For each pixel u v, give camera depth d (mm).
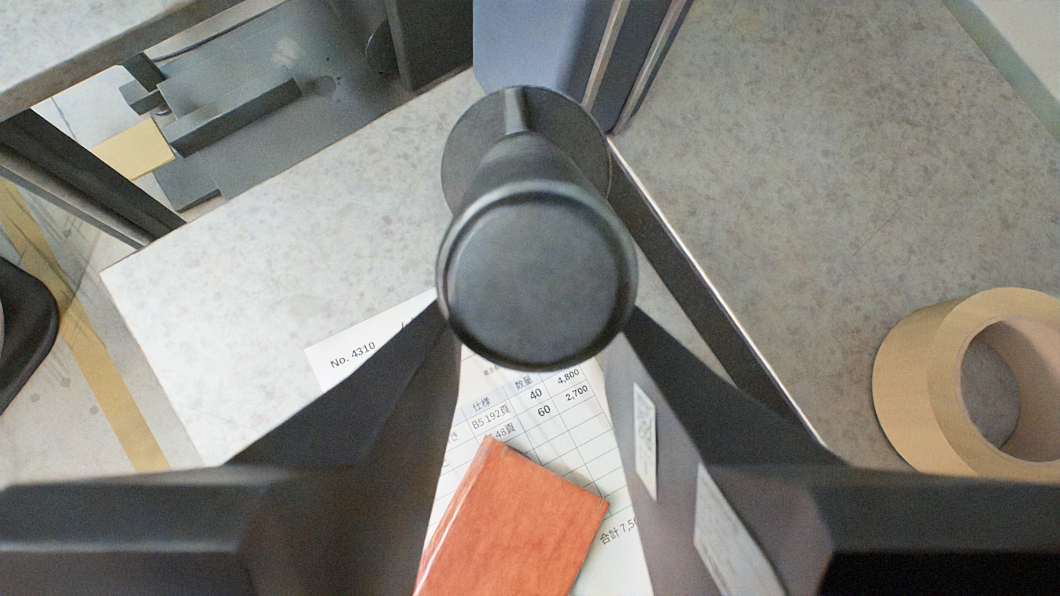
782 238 398
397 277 378
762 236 398
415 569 101
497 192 87
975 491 51
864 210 405
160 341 362
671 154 404
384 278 377
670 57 418
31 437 1049
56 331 1079
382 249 380
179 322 364
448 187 211
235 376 360
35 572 50
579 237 87
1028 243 408
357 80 1119
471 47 1056
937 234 405
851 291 394
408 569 97
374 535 81
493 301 90
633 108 373
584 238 87
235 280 371
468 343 94
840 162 411
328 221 382
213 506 51
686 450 79
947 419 331
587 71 297
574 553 335
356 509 74
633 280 92
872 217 405
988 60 433
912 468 375
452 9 934
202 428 354
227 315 367
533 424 365
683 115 410
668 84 414
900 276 398
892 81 425
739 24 426
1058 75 432
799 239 399
